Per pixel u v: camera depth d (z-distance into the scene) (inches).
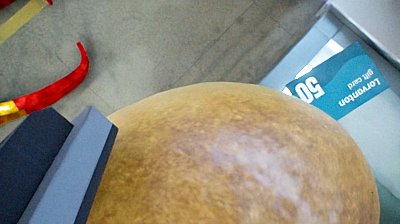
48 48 50.60
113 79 50.41
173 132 3.11
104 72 50.49
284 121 3.26
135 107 3.67
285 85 14.65
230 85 3.76
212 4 52.91
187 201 2.74
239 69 51.60
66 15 51.48
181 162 2.91
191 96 3.49
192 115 3.23
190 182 2.81
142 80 50.60
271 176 2.90
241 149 2.97
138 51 51.23
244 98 3.43
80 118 2.83
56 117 2.70
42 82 49.82
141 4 52.33
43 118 2.58
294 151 3.09
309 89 14.67
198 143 3.00
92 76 50.32
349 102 14.68
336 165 3.23
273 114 3.30
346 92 14.73
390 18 15.37
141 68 50.86
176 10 52.48
